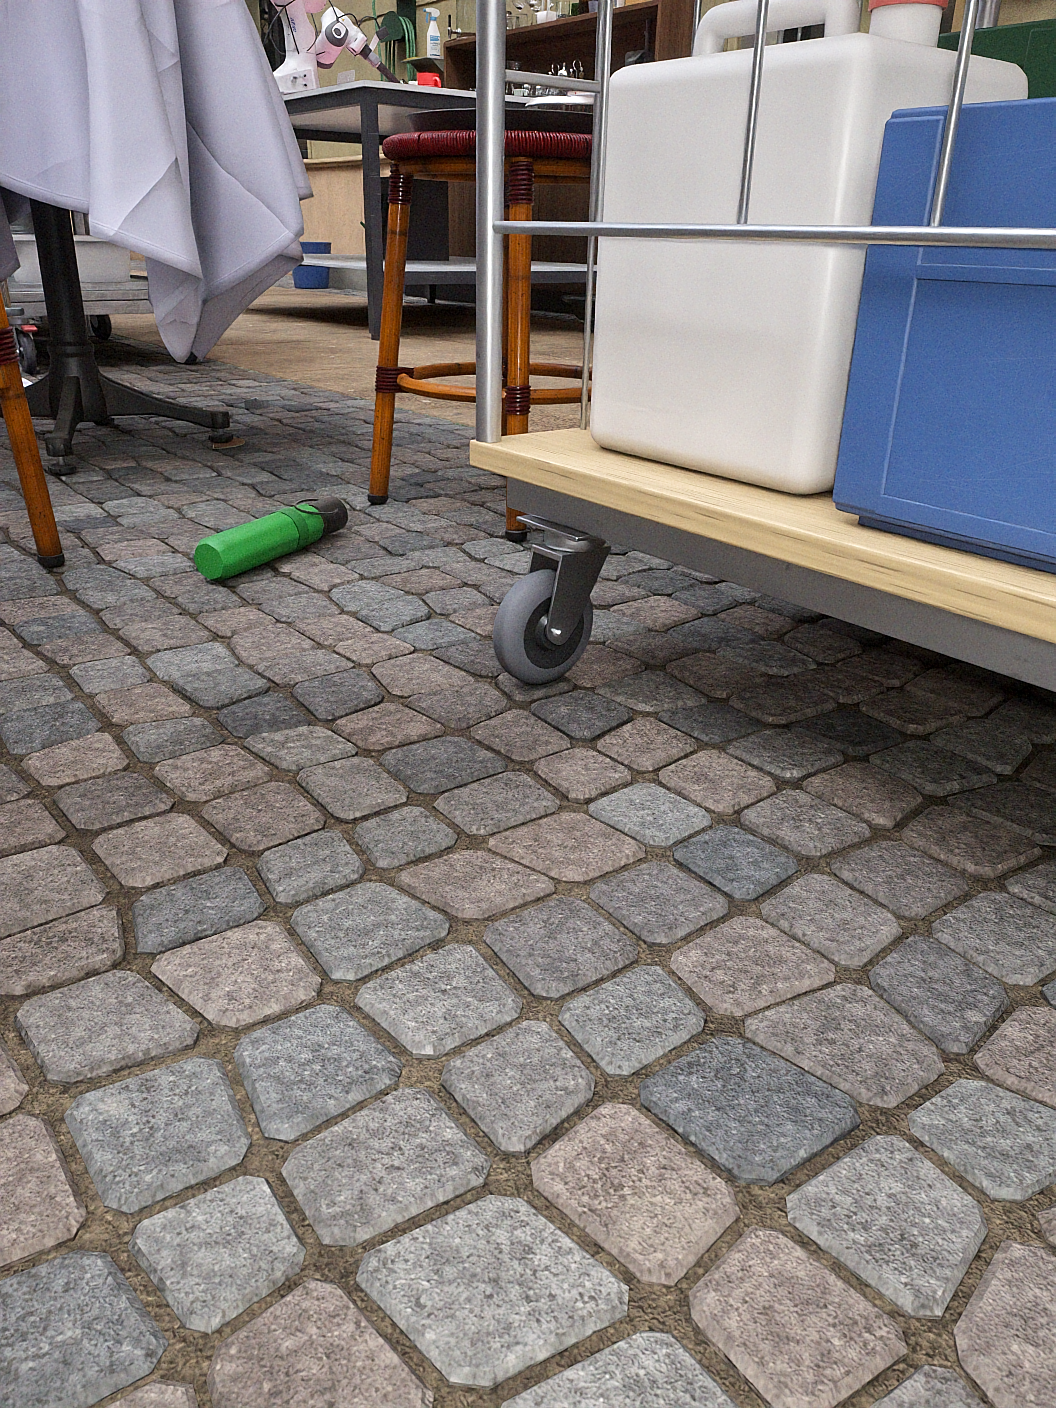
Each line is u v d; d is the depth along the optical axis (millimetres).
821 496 709
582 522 845
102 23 1342
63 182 1461
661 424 772
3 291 2600
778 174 645
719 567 739
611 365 800
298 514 1250
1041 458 532
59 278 1711
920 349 570
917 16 637
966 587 550
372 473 1482
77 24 1386
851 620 661
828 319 648
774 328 674
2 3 1330
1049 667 566
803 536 625
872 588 643
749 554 714
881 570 588
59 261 1701
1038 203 505
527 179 1204
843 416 681
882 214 567
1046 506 536
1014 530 551
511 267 1236
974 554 586
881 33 648
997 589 537
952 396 562
